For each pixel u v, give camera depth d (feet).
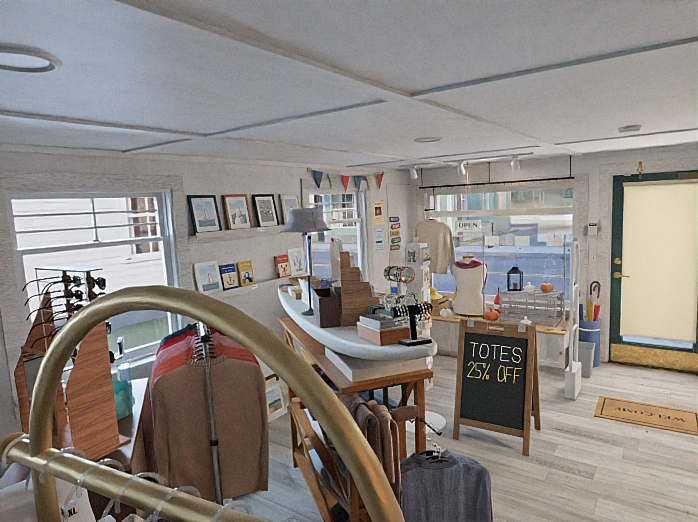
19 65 4.011
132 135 7.870
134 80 4.652
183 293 1.403
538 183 17.080
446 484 6.554
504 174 17.803
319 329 7.307
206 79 4.738
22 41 3.496
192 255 11.282
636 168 15.266
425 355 5.488
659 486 9.485
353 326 7.335
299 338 8.792
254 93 5.407
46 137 7.664
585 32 3.889
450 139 10.394
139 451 6.361
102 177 9.411
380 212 18.244
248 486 7.137
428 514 6.556
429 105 6.293
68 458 1.850
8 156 8.139
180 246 10.935
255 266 12.970
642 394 13.797
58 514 1.996
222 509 1.489
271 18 3.293
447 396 14.314
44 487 1.939
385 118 7.416
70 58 3.920
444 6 3.230
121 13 2.964
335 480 7.495
